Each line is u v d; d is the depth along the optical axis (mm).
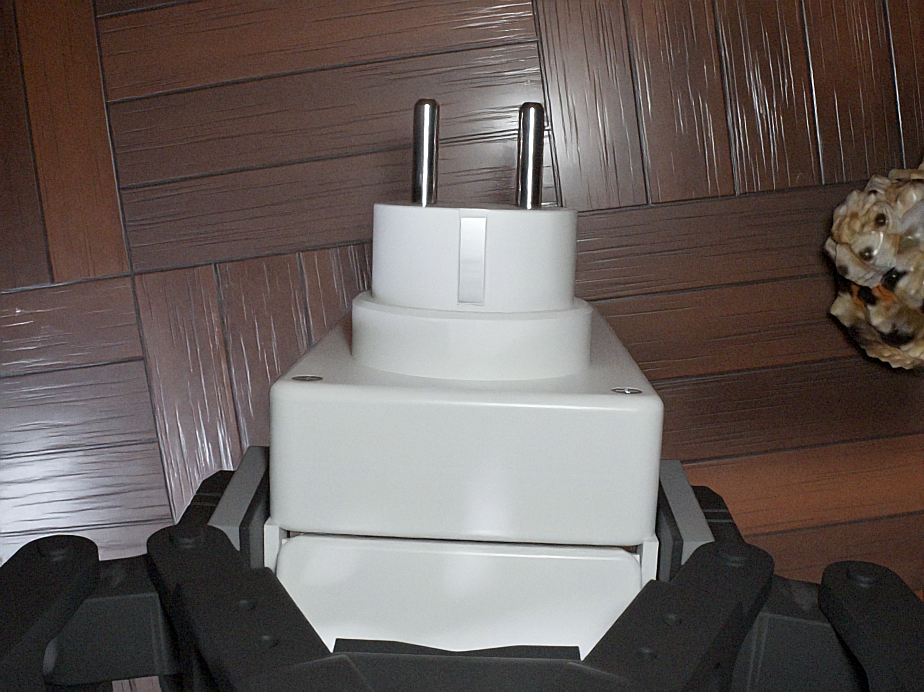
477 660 132
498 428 173
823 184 289
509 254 183
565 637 171
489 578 173
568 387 178
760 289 294
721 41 284
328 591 173
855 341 295
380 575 173
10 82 295
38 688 135
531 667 131
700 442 302
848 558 305
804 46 283
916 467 300
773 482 303
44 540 153
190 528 159
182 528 159
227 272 301
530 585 172
